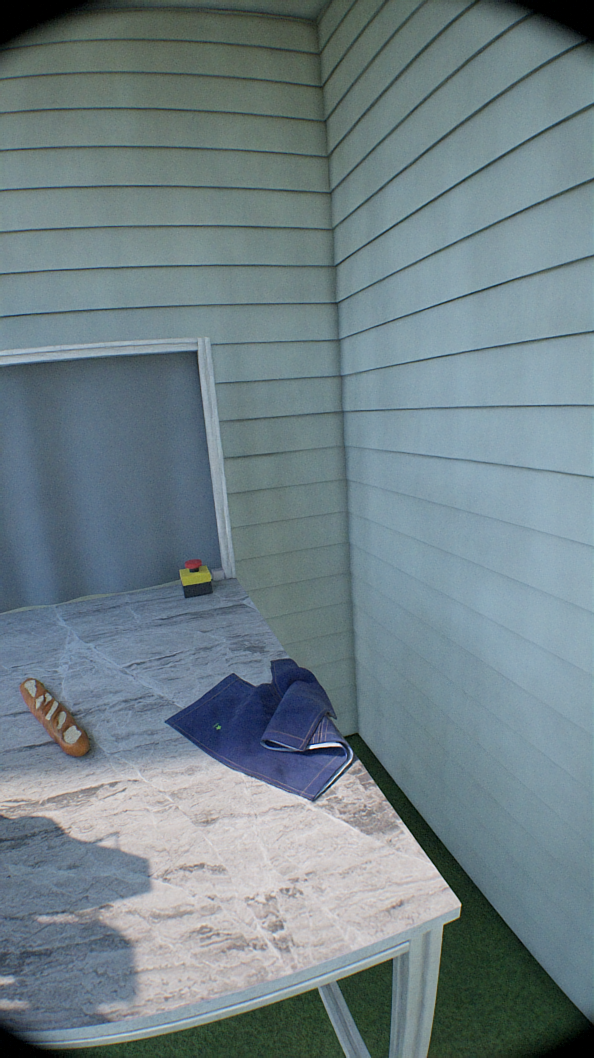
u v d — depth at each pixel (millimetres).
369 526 1623
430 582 1309
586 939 896
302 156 1456
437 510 1239
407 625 1473
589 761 867
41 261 1292
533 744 1006
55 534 1190
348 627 1870
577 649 867
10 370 1081
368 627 1748
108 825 524
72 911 418
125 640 988
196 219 1398
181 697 773
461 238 979
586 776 873
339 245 1507
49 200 1264
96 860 477
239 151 1396
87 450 1179
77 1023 314
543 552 921
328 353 1621
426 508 1285
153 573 1289
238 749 630
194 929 401
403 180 1136
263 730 666
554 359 824
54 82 1185
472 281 976
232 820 526
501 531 1027
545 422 869
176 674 844
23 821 529
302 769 594
